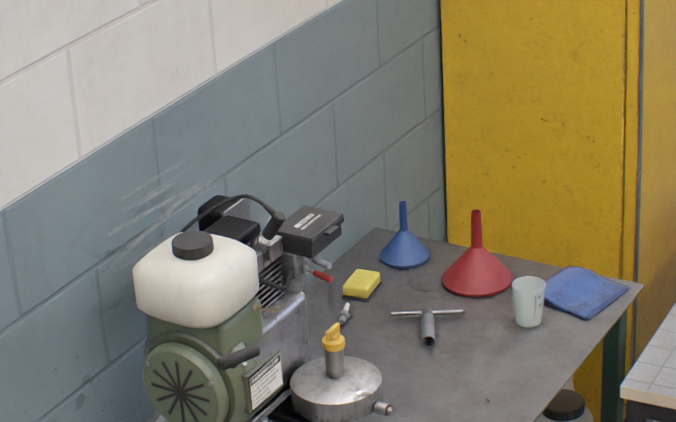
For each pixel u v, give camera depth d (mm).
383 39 3608
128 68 2821
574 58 3670
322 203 3503
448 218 4033
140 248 2950
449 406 3033
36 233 2682
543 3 3653
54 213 2714
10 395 2694
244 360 2653
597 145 3731
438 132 3933
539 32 3689
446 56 3844
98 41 2733
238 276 2679
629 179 3728
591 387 4017
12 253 2636
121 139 2841
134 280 2696
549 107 3756
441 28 3820
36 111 2625
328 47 3406
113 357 2936
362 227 3682
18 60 2562
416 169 3866
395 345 3242
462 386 3093
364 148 3623
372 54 3577
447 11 3792
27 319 2700
